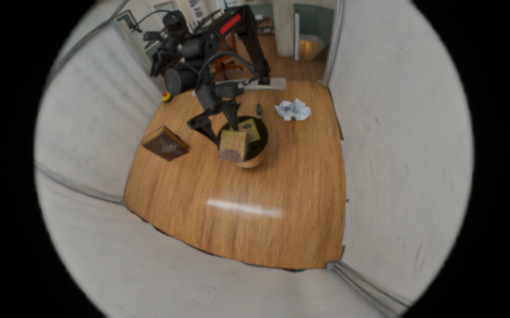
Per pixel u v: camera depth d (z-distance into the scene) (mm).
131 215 448
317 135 516
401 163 156
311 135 520
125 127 577
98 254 76
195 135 625
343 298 115
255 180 483
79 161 250
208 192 491
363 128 331
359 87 318
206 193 491
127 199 541
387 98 194
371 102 269
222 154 326
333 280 210
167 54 243
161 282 138
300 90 642
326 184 430
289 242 370
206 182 510
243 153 323
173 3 1184
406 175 139
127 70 471
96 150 374
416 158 112
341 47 370
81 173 261
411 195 115
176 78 193
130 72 502
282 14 1355
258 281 249
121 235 230
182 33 249
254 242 389
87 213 170
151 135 433
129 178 603
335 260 299
